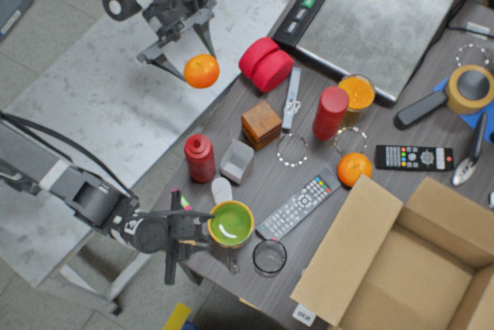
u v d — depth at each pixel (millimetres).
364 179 1191
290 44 1404
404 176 1363
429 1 1416
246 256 1312
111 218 1026
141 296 2173
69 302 2166
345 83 1314
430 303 1283
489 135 1388
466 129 1394
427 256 1310
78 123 1439
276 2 1531
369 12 1408
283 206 1321
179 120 1443
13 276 2190
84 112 1447
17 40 2446
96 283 2185
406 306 1281
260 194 1350
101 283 2185
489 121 1397
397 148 1361
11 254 1354
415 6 1413
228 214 1313
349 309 1279
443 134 1391
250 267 1306
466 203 1127
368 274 1299
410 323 1272
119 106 1452
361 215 1182
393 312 1277
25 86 2392
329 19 1402
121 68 1479
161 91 1463
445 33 1461
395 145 1364
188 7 1398
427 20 1403
